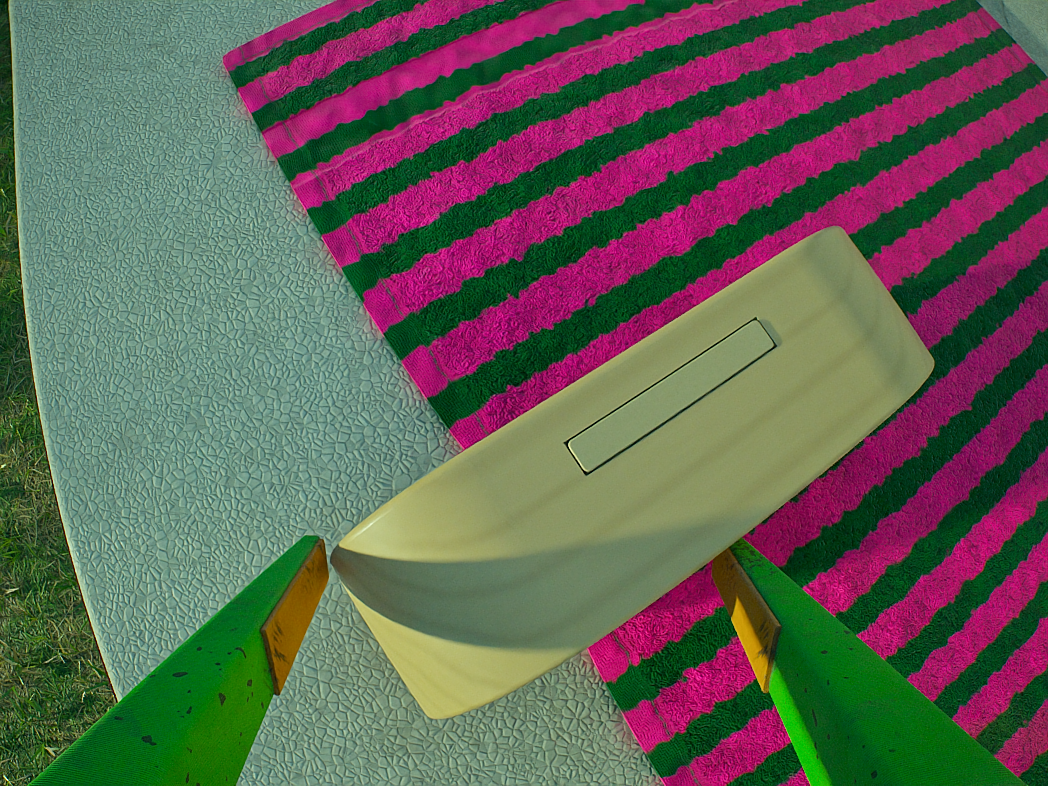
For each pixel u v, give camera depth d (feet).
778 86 0.834
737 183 0.787
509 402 0.702
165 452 0.676
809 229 0.778
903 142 0.831
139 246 0.731
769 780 0.619
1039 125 0.876
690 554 0.425
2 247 3.241
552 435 0.438
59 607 2.807
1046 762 0.633
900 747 0.242
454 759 0.622
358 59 0.798
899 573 0.683
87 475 0.663
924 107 0.853
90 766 0.228
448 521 0.424
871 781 0.236
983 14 0.933
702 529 0.429
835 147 0.816
